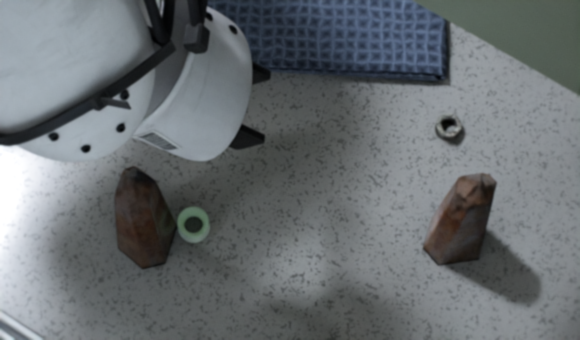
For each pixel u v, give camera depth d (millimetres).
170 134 644
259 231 869
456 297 857
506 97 903
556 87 906
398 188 880
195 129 648
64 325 846
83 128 550
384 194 878
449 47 914
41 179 878
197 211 861
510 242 869
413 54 898
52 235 865
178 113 638
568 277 862
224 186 878
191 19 618
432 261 864
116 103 523
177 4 620
